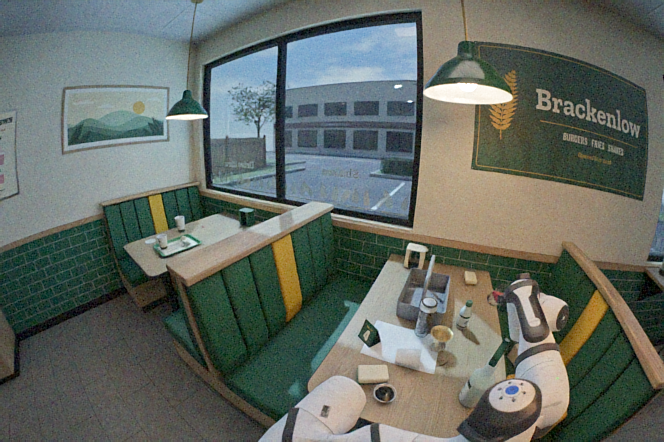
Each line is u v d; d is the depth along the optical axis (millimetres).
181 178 2440
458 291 1141
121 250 1708
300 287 1404
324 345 1131
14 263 622
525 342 308
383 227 1621
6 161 549
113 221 1655
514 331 440
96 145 1480
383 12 1296
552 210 1049
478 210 1291
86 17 822
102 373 859
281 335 1197
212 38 2068
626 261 716
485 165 1217
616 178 746
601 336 400
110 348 1120
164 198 2179
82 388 615
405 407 542
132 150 1847
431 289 1175
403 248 1572
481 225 1297
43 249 988
